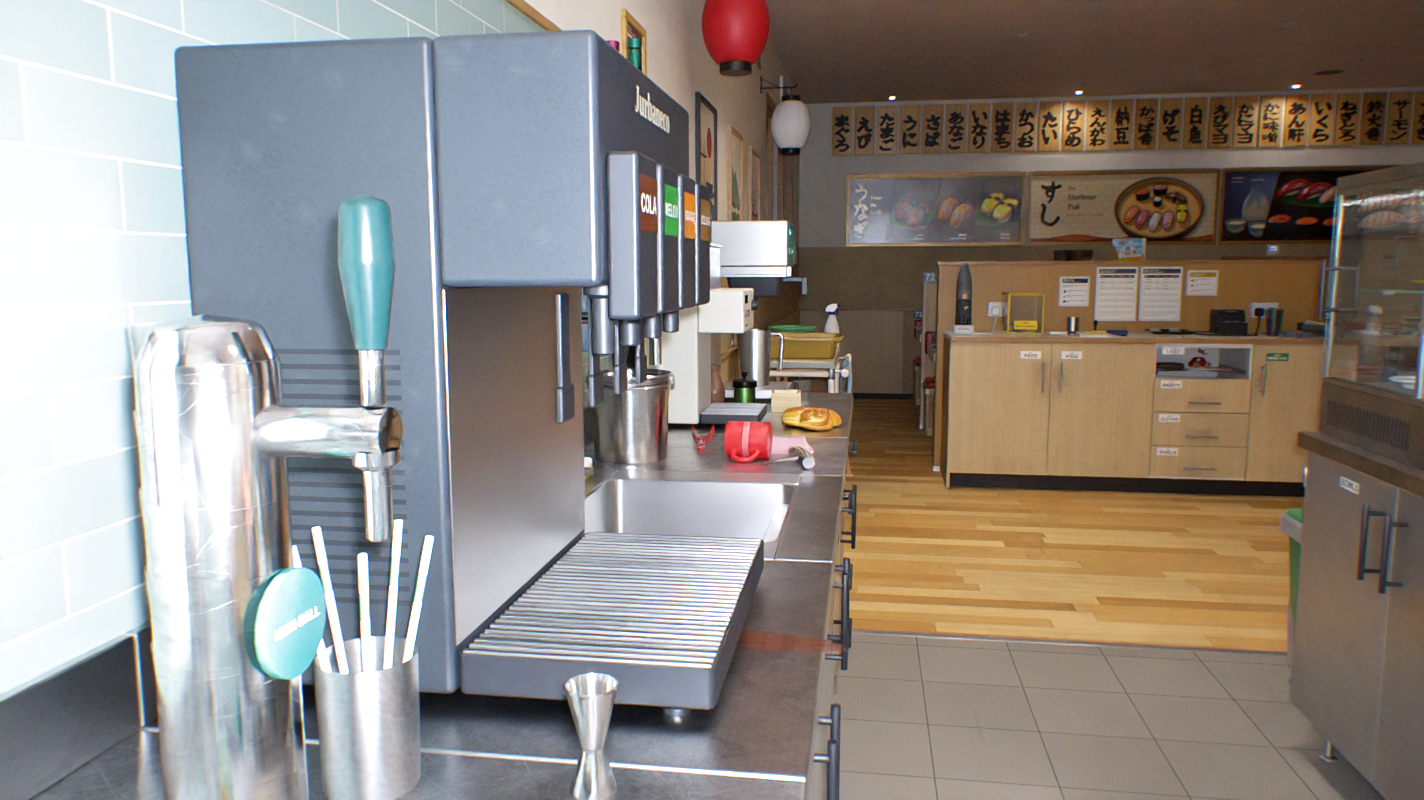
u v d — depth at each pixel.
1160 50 7.212
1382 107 8.754
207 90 0.916
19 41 0.792
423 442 0.927
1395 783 2.109
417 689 0.810
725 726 0.919
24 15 0.796
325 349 0.930
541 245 0.886
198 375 0.569
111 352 0.894
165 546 0.582
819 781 1.714
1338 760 2.592
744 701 0.972
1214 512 5.209
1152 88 8.749
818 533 1.585
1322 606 2.457
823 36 6.742
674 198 1.052
